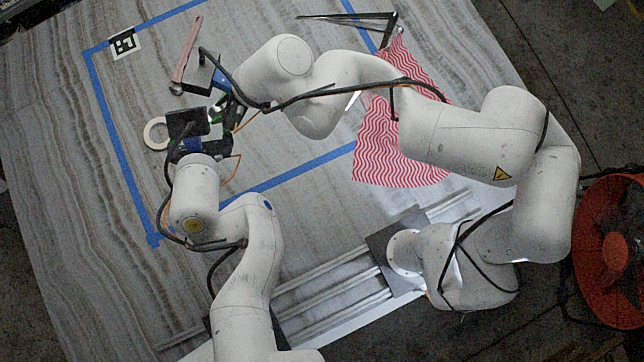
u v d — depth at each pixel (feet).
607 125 6.808
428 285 2.610
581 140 6.742
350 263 3.606
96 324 3.465
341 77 1.891
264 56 1.748
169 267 3.573
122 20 4.017
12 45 3.965
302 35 3.999
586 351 5.762
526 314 6.192
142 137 3.787
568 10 7.238
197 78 2.015
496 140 1.560
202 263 3.586
